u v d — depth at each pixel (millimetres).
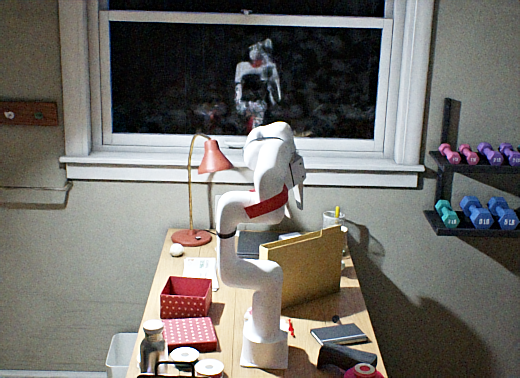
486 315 3221
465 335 3248
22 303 3200
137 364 2112
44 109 2941
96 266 3152
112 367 2954
